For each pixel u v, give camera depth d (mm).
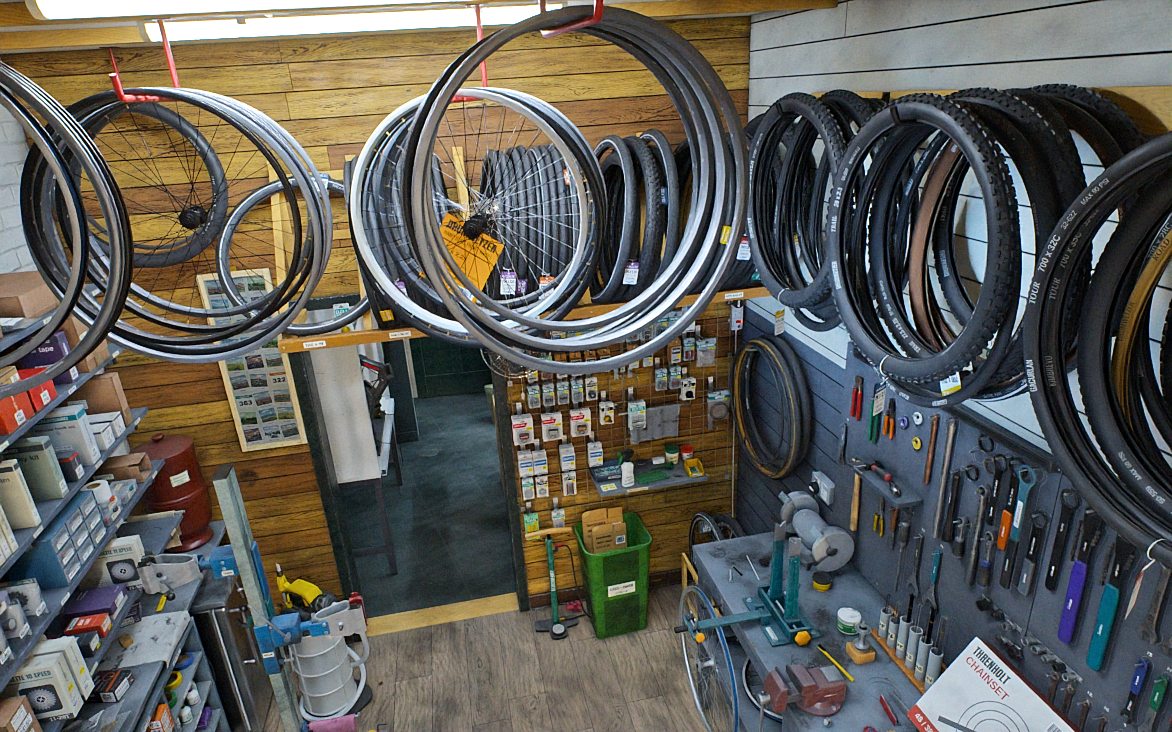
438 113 1116
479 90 1598
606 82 3231
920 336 1934
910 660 2407
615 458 3952
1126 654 1721
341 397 4069
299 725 2684
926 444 2371
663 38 1203
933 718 2140
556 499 3924
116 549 2532
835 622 2668
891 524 2596
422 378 7192
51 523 2213
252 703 3369
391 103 3091
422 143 1123
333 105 3050
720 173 1371
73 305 1248
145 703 2511
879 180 1967
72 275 1206
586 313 3047
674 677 3656
